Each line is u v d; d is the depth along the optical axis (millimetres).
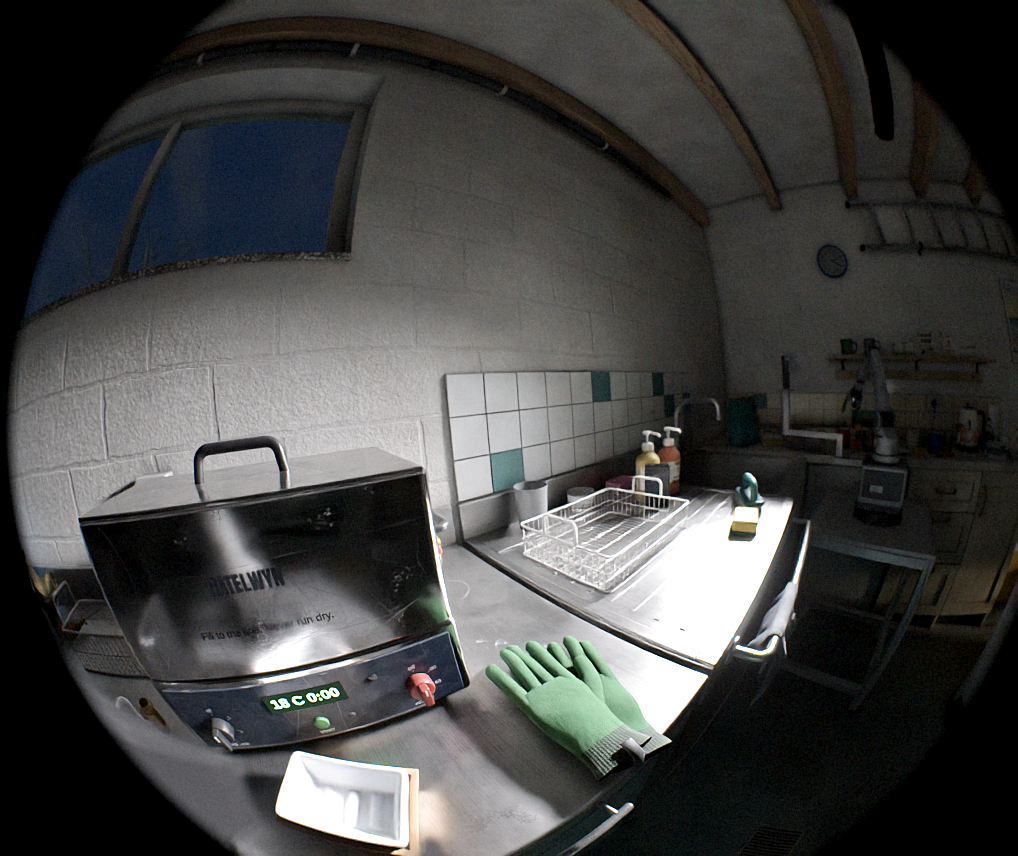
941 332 680
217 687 115
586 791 148
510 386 832
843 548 656
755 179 1304
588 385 1023
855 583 903
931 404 800
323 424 555
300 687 169
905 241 732
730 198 1600
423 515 258
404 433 667
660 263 1379
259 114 397
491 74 665
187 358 360
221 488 185
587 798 139
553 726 211
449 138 669
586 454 1025
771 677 314
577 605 461
